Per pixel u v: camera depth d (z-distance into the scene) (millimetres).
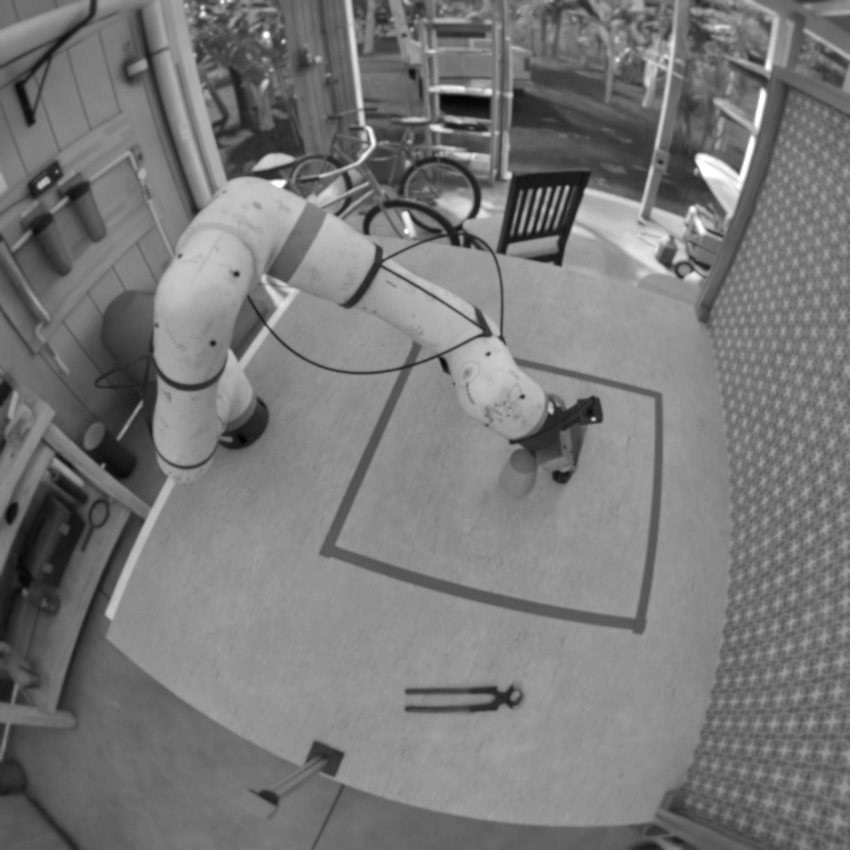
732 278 912
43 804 550
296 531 802
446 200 3197
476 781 492
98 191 1340
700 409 914
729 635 557
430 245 1344
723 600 631
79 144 1092
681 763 431
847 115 248
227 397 770
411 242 1360
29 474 959
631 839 703
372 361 1052
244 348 2306
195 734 1099
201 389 481
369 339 1097
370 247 573
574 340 1064
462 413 949
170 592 715
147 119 1418
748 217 784
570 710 561
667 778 418
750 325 795
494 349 626
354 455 900
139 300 1579
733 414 840
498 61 2466
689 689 534
